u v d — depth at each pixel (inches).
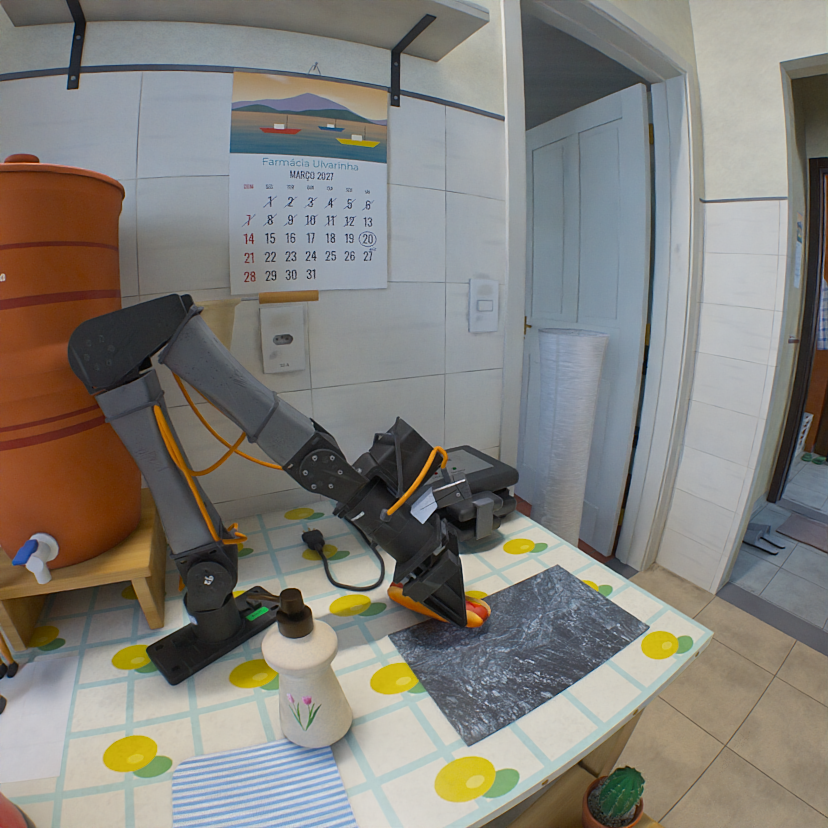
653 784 30.79
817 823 20.82
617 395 67.08
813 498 85.63
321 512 31.36
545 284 80.51
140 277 23.36
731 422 54.94
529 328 87.02
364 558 25.78
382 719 14.51
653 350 61.03
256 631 18.73
